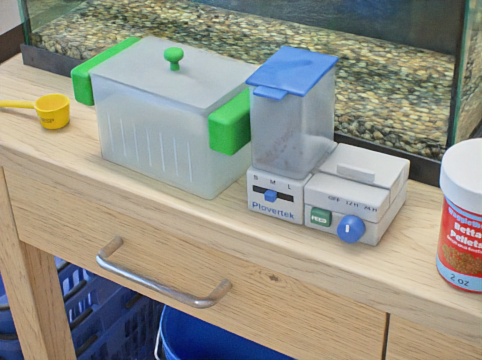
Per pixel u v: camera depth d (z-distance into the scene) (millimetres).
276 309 795
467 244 621
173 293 800
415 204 741
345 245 699
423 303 651
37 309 1050
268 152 726
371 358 759
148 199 766
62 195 888
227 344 1408
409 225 717
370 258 685
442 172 620
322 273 694
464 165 616
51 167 822
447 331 652
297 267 706
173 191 769
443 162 620
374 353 754
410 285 656
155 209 768
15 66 984
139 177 789
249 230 720
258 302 804
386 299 670
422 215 728
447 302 639
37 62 971
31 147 838
